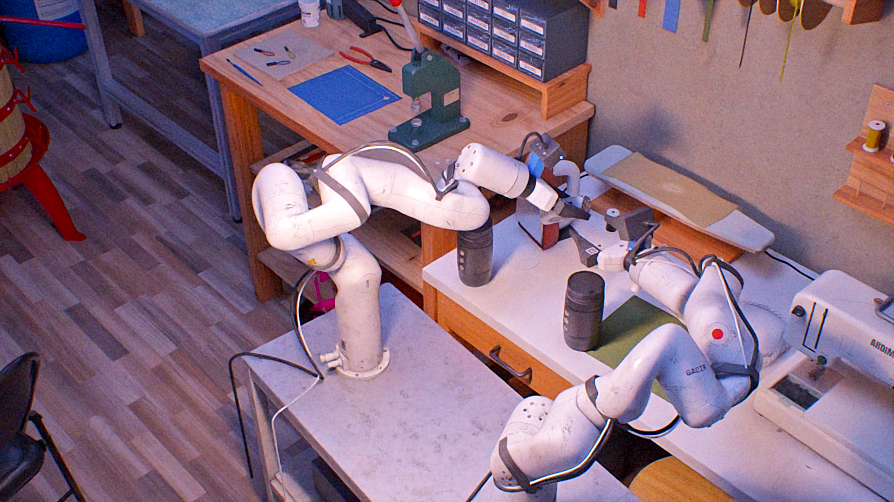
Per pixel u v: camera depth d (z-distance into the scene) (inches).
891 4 76.75
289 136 165.67
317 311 132.82
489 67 110.19
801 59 84.52
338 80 108.36
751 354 66.51
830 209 88.86
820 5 76.86
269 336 129.52
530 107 103.70
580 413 66.08
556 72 100.07
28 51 183.11
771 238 88.80
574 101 103.56
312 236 73.42
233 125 117.32
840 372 78.16
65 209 143.54
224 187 154.86
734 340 66.30
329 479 96.09
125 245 144.23
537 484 66.81
